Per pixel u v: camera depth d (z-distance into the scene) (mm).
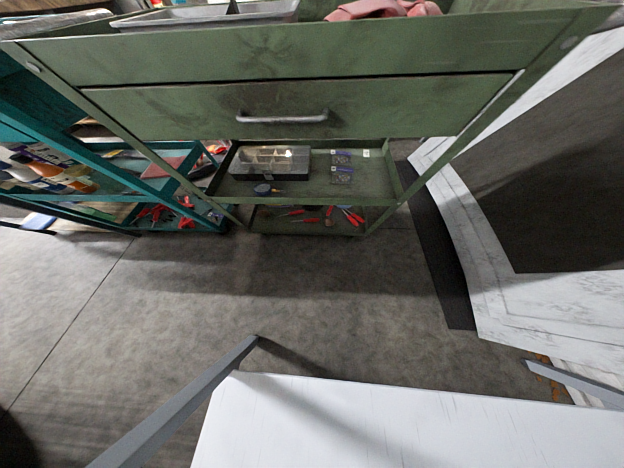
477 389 592
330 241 941
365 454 386
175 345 704
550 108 612
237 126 260
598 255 467
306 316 741
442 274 808
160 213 950
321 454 388
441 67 181
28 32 236
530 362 600
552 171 582
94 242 1008
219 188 568
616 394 428
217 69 192
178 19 223
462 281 788
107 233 1040
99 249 979
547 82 628
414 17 148
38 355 705
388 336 688
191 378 643
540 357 630
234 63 185
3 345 731
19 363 693
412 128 249
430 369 627
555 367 563
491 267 690
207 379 381
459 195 885
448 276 804
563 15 143
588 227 491
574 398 562
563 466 365
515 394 581
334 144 652
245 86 205
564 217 537
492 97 208
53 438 572
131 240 1004
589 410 407
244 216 1067
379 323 715
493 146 767
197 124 259
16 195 546
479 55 170
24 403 624
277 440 403
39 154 566
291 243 945
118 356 691
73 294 841
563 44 157
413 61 177
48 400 626
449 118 232
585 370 554
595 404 529
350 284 808
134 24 228
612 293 435
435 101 212
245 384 461
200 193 472
